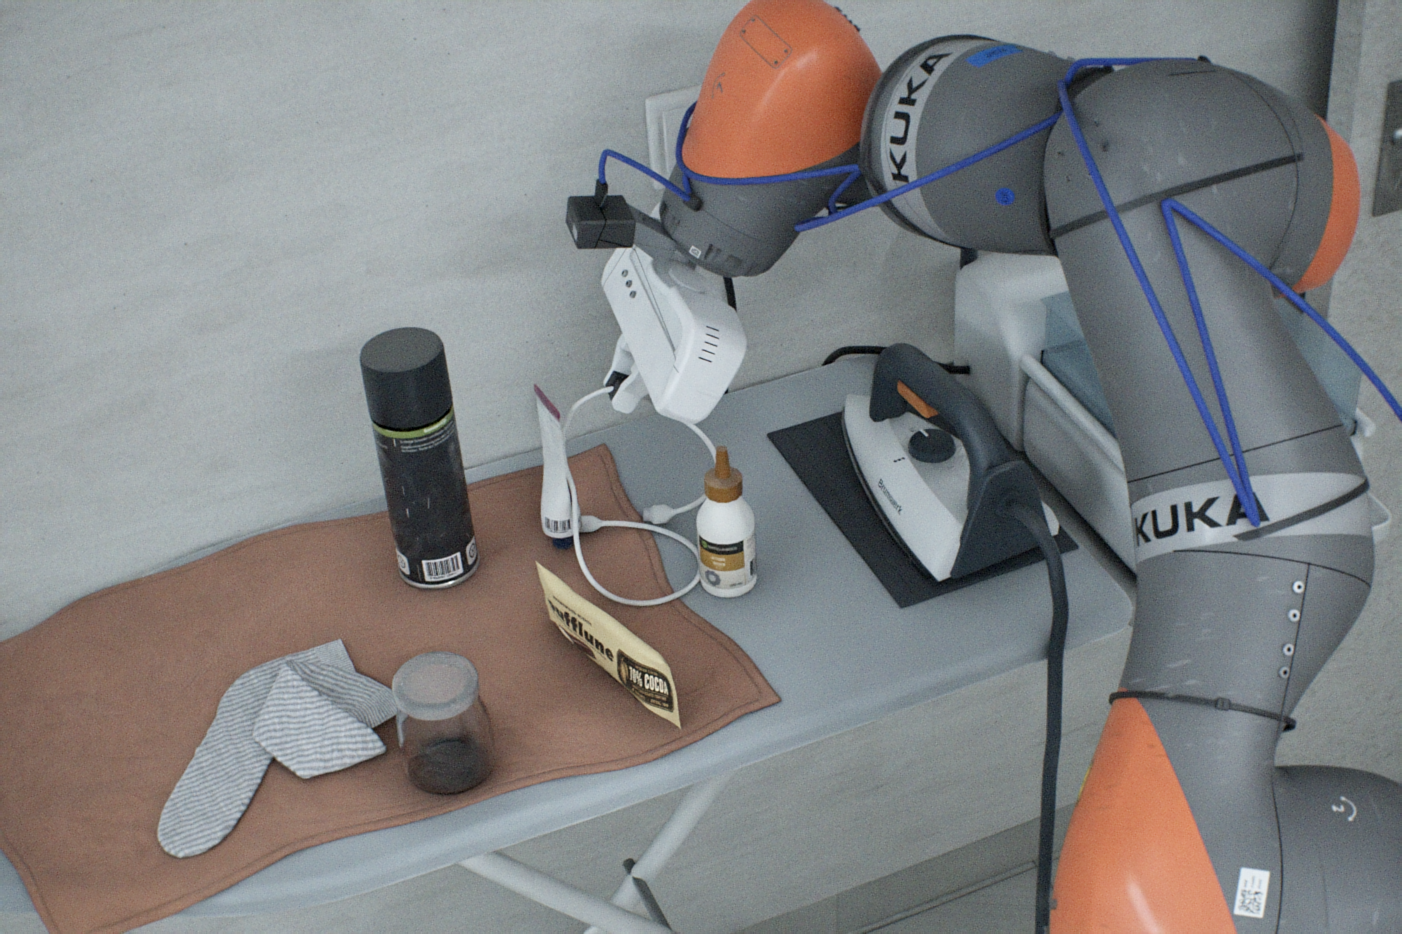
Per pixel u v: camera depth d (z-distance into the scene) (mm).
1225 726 1010
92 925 1336
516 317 1732
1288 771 1045
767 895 2320
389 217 1625
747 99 1377
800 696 1466
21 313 1534
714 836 2222
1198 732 1012
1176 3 1822
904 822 2345
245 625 1558
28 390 1574
